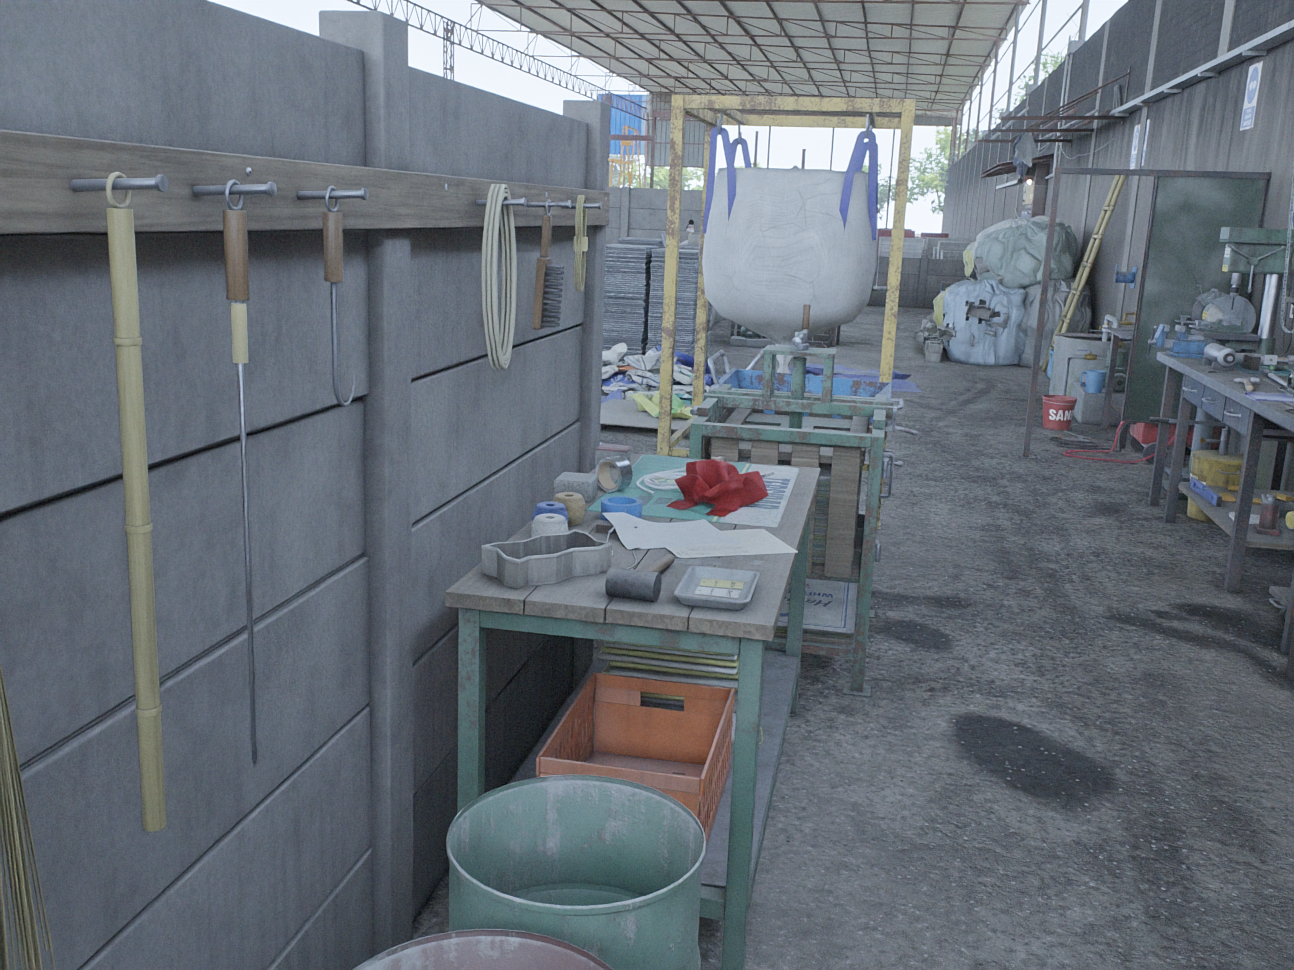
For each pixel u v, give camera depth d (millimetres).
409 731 2433
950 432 9096
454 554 2715
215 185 1493
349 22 2054
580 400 3756
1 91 1244
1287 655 4558
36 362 1322
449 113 2474
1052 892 2877
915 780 3420
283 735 1978
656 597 2375
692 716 2979
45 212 1242
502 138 2814
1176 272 7791
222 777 1797
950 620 4803
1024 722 3849
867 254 6155
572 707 2795
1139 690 4155
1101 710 3970
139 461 1326
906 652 4428
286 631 1957
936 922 2734
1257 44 7657
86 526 1448
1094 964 2606
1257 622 4933
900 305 21968
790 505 3216
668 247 6085
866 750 3599
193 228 1503
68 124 1346
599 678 3005
